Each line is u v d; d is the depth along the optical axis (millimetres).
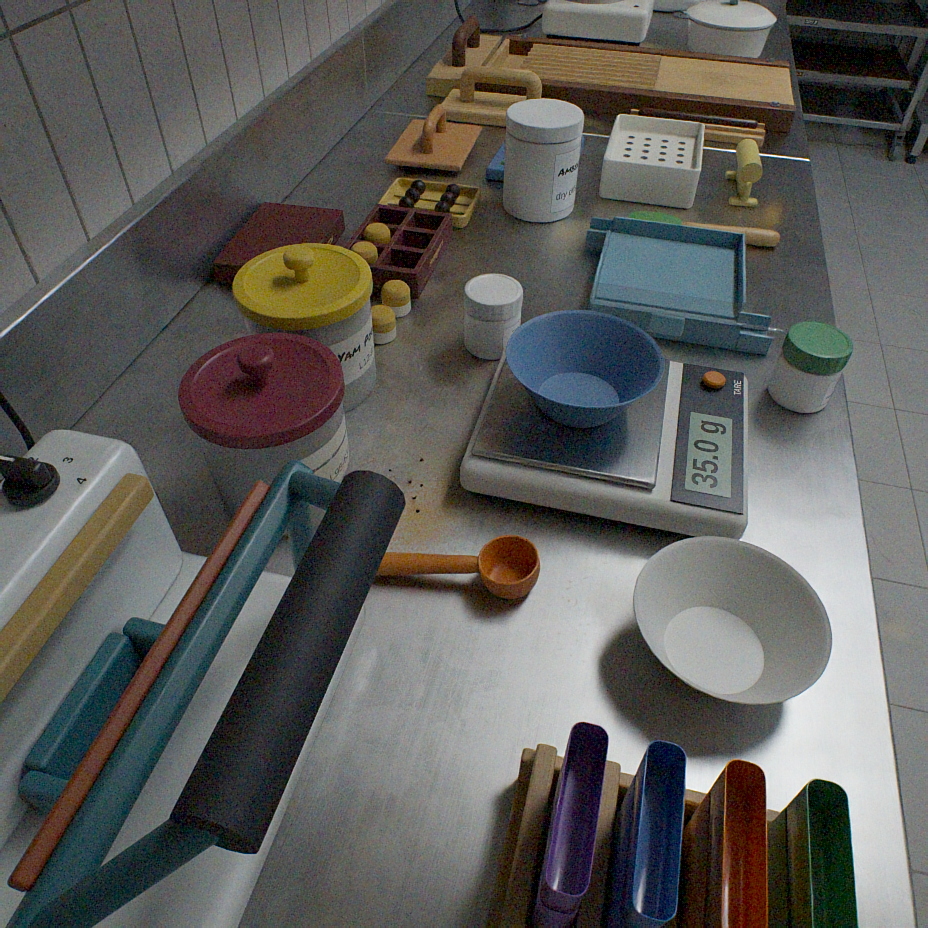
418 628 487
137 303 670
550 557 528
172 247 705
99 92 601
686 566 485
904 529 1674
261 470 497
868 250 2542
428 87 1142
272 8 829
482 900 375
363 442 609
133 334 673
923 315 2269
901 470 1804
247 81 810
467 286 659
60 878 236
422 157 954
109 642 391
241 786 208
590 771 335
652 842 313
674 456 548
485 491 550
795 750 430
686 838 355
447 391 654
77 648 375
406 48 1209
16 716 340
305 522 390
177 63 689
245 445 463
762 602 479
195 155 739
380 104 1124
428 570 501
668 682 460
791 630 459
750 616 485
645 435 553
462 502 564
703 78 1134
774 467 591
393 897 376
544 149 802
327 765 423
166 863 213
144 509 410
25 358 554
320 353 515
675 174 865
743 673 461
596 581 513
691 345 703
